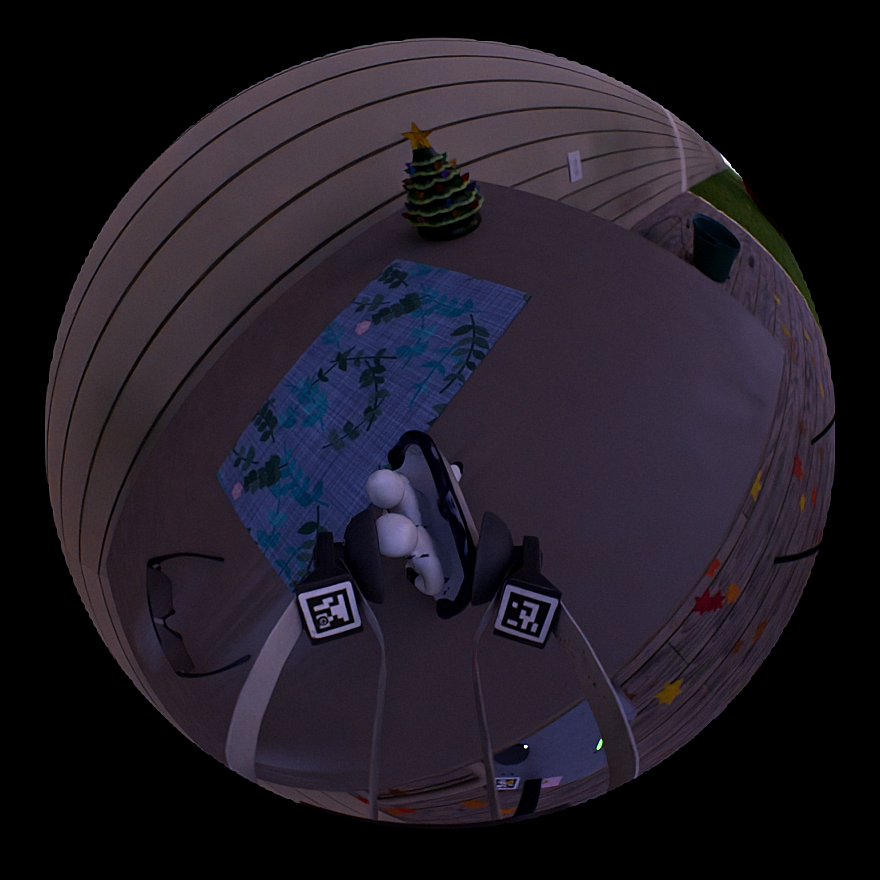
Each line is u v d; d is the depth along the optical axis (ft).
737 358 0.628
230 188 0.966
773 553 1.491
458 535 0.406
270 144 0.901
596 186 2.525
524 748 1.248
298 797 0.720
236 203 1.061
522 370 0.808
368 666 0.603
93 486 1.155
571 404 0.735
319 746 0.501
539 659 0.526
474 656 0.228
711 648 1.439
